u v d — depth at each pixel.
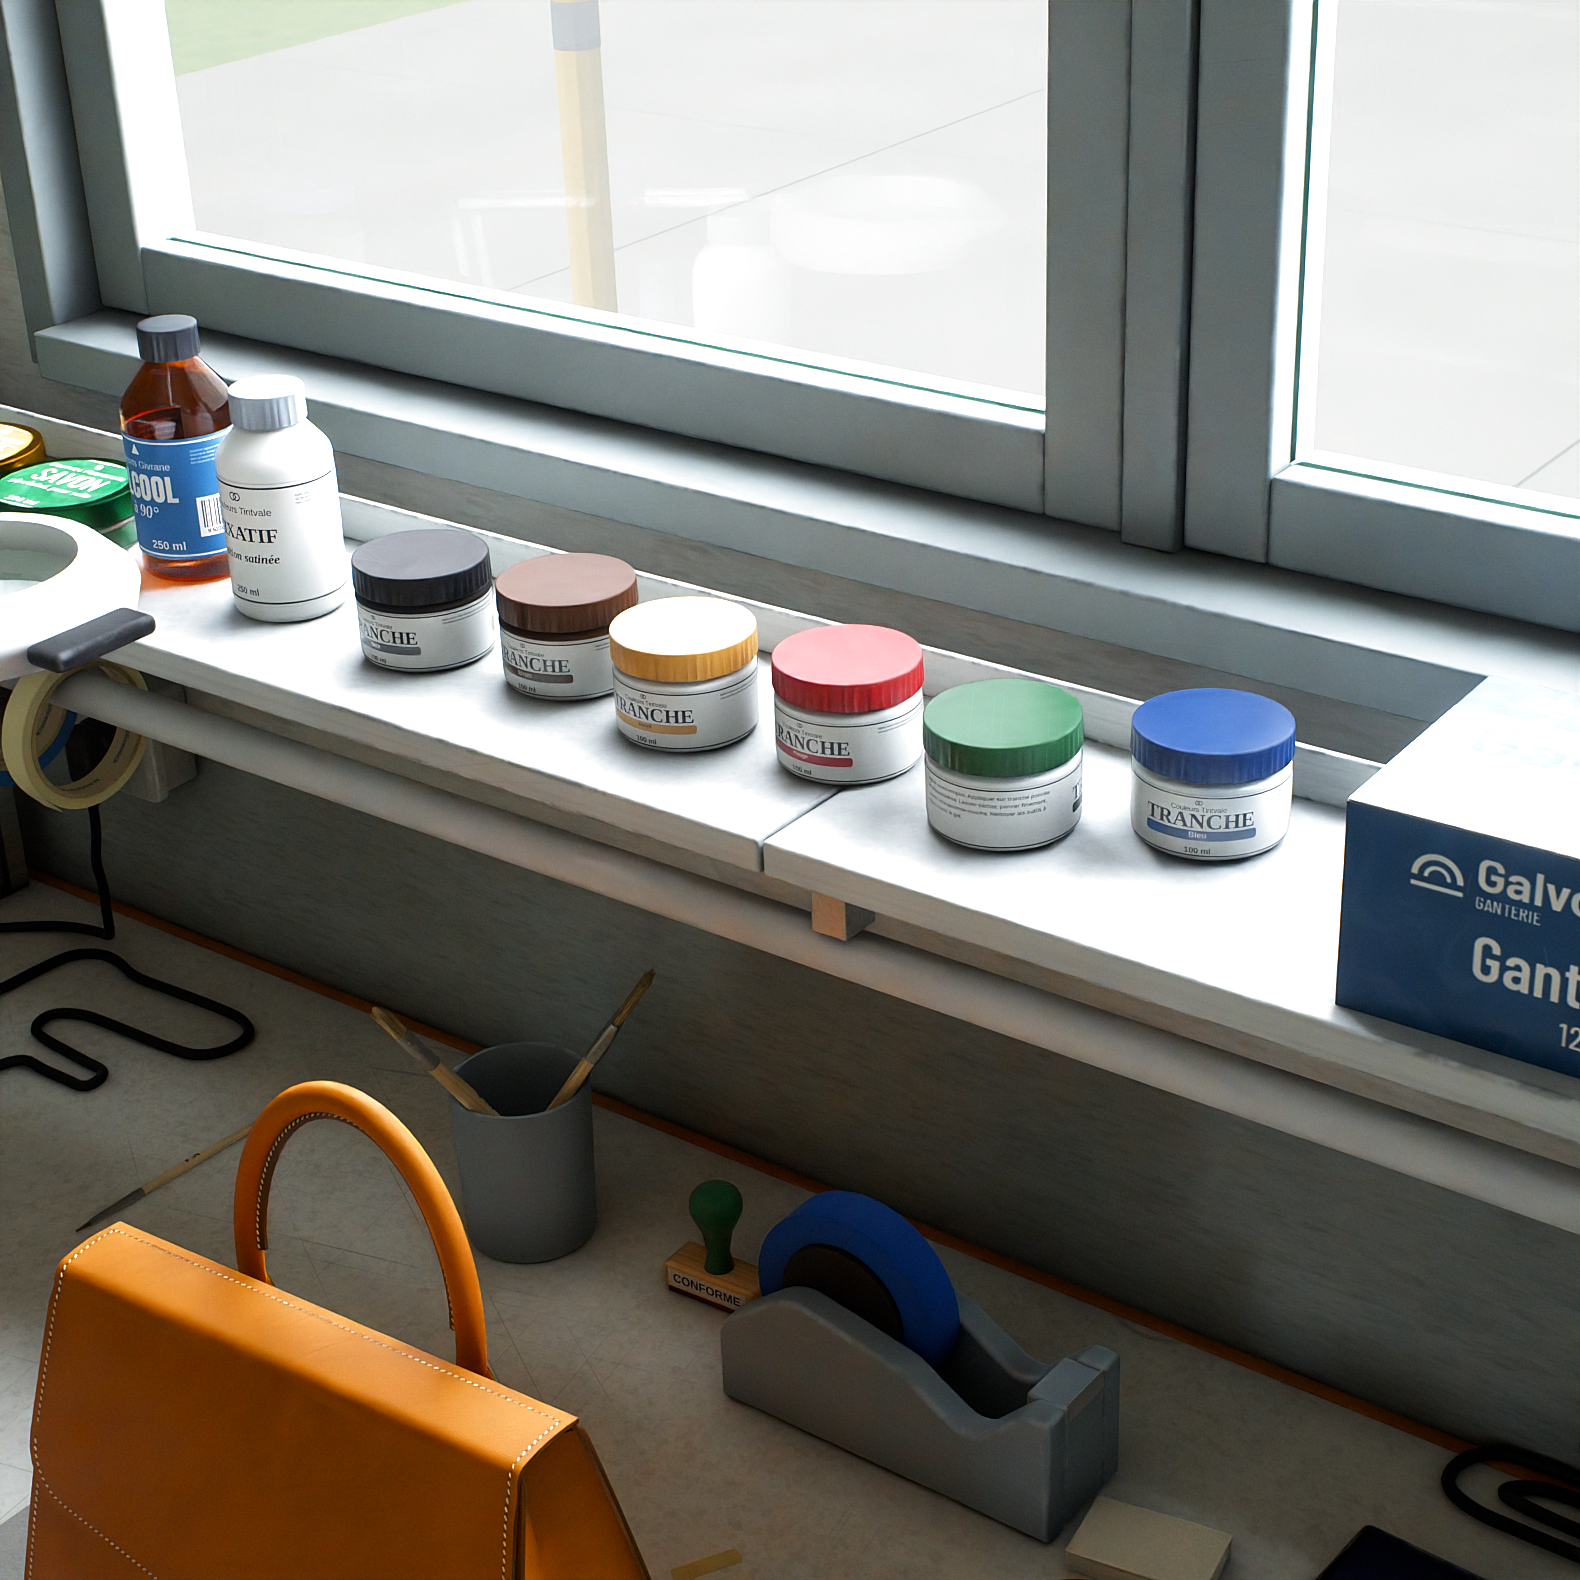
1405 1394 1.420
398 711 1.349
